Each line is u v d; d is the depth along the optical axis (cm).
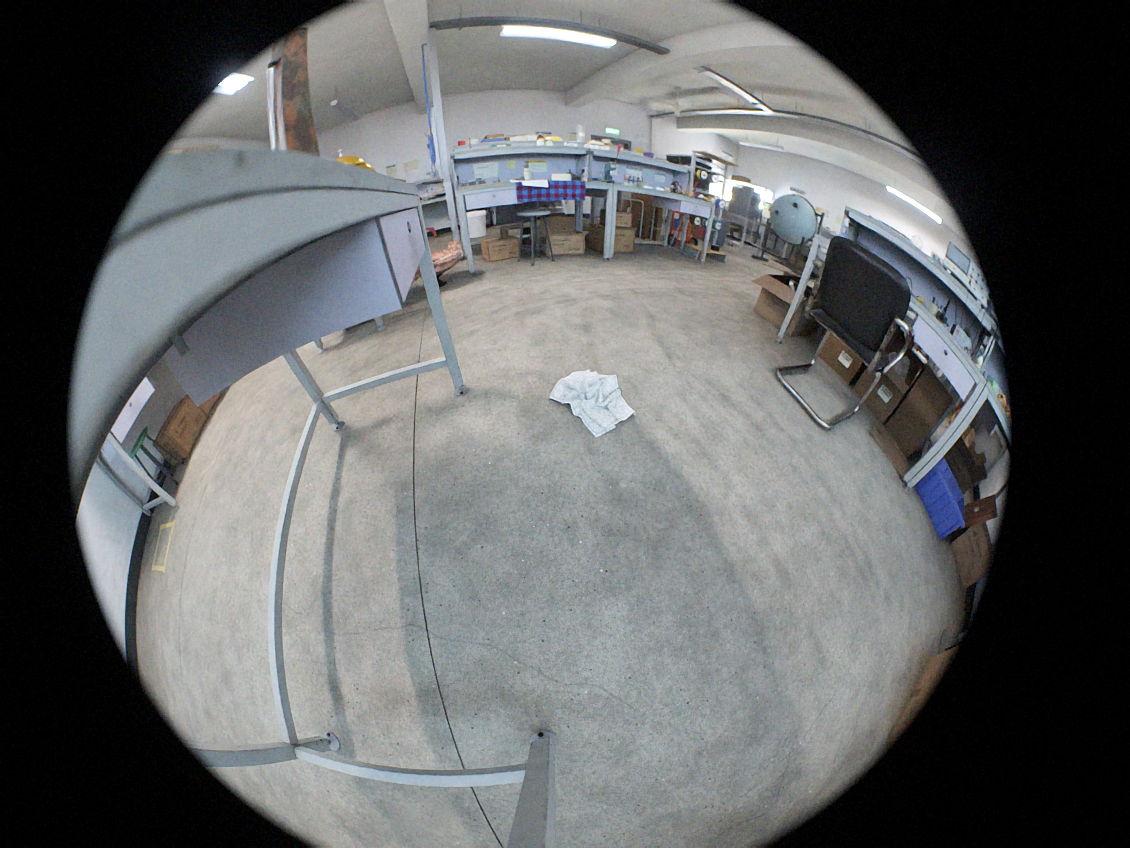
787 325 121.8
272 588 39.7
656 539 65.1
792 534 59.0
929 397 42.6
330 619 50.4
